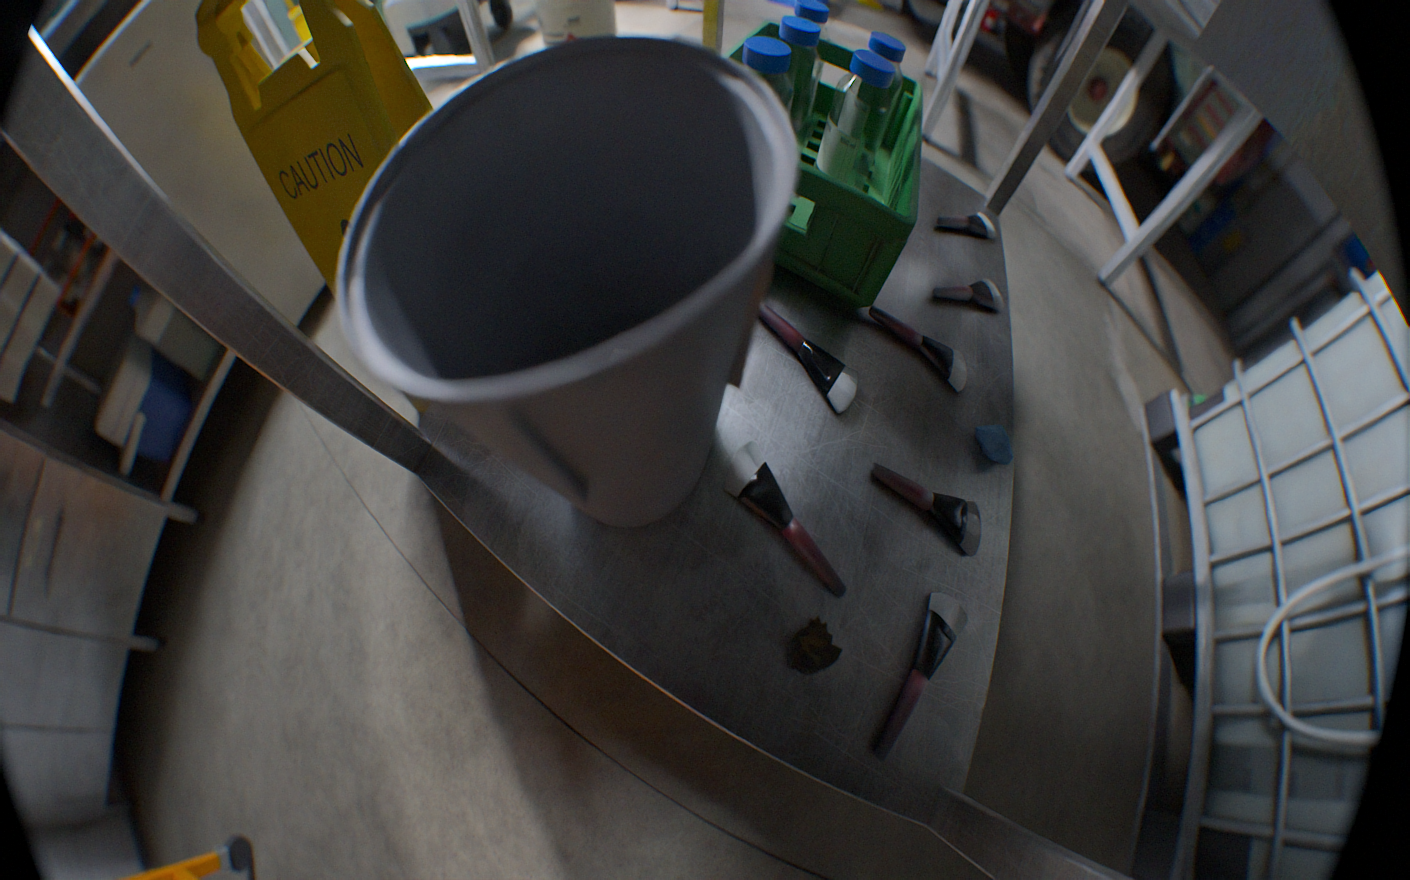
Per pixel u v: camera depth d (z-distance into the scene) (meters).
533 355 0.274
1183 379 0.705
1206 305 0.963
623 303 0.313
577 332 0.315
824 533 0.302
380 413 0.256
